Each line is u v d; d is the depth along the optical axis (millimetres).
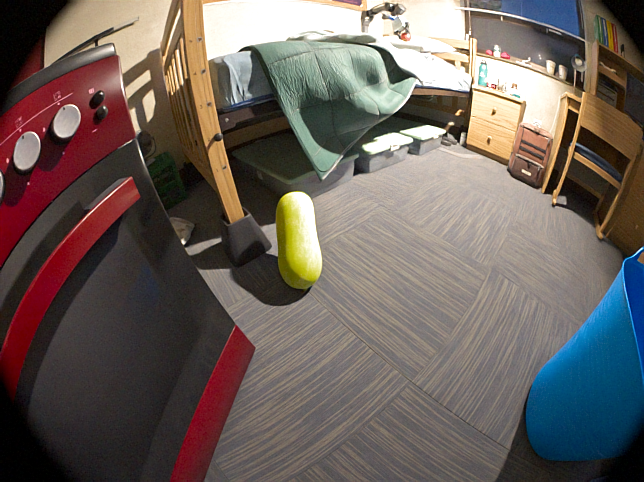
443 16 1177
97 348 129
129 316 184
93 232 118
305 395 448
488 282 649
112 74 100
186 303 290
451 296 628
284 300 655
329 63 599
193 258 799
